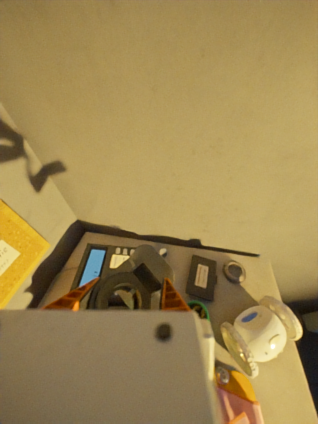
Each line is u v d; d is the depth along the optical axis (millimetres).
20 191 328
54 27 194
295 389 306
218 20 171
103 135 290
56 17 188
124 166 334
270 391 303
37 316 63
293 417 282
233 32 175
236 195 346
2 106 277
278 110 222
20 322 60
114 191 396
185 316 63
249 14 165
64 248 480
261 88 207
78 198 440
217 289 425
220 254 496
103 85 231
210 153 284
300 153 260
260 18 166
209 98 224
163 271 196
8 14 192
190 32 180
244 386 303
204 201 374
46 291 433
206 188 344
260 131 245
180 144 280
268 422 278
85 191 413
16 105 273
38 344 51
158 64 205
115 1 172
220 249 527
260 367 325
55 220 431
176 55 196
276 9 160
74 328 57
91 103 252
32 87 248
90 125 279
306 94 205
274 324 308
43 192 382
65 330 57
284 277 610
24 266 345
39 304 383
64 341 52
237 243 485
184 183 343
